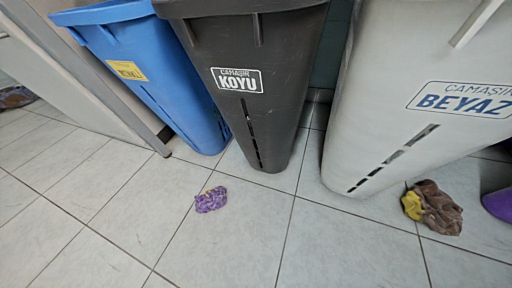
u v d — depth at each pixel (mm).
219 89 282
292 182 529
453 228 370
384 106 199
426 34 133
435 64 146
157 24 268
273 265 389
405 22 137
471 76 144
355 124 251
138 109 570
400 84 172
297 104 283
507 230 381
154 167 642
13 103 1150
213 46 214
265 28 173
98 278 414
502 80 139
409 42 143
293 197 495
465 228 393
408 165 271
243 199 509
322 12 173
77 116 646
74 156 744
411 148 238
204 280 386
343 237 411
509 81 138
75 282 414
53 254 466
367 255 381
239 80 247
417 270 354
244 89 260
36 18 299
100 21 237
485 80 143
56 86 462
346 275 362
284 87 236
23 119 1049
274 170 527
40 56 351
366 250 387
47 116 1038
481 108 162
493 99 152
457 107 169
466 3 112
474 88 151
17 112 1130
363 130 247
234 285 373
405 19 136
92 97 447
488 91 149
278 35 175
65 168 698
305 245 409
